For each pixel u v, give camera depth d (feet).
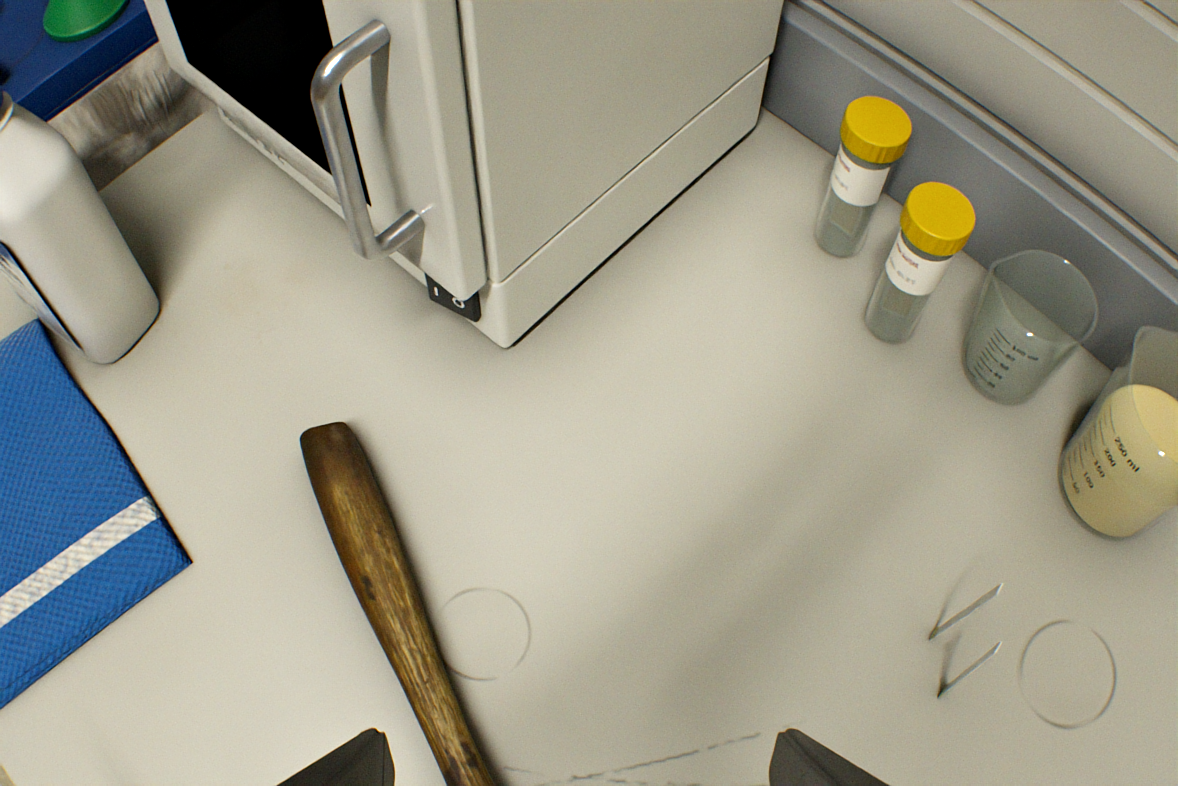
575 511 1.650
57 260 1.482
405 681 1.458
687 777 1.456
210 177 1.963
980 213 1.794
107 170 2.266
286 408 1.726
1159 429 1.543
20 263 1.461
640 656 1.542
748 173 1.975
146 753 1.444
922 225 1.511
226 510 1.638
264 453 1.687
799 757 0.416
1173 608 1.570
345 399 1.736
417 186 1.344
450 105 1.180
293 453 1.688
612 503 1.657
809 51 1.840
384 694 1.506
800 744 0.431
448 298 1.681
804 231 1.913
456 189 1.313
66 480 1.631
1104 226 1.617
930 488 1.674
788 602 1.583
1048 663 1.532
